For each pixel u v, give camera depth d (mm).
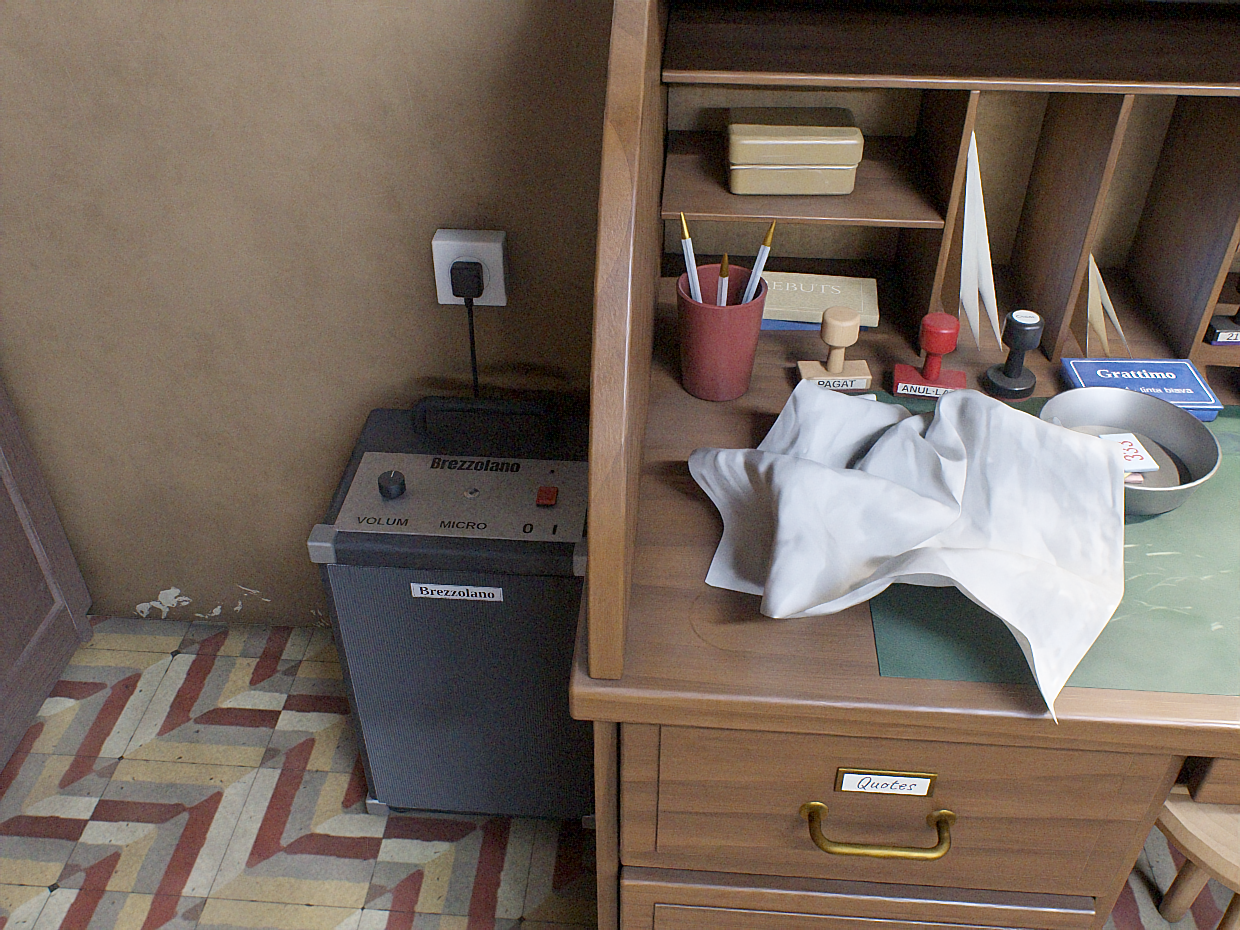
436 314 1412
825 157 933
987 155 1072
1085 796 769
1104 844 804
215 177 1320
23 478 1529
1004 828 797
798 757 766
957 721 688
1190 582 772
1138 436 899
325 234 1355
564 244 1339
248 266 1390
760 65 876
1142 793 766
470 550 1189
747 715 699
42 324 1466
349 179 1309
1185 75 857
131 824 1497
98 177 1331
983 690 695
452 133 1265
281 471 1590
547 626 1242
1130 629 736
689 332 910
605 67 1207
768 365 990
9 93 1275
